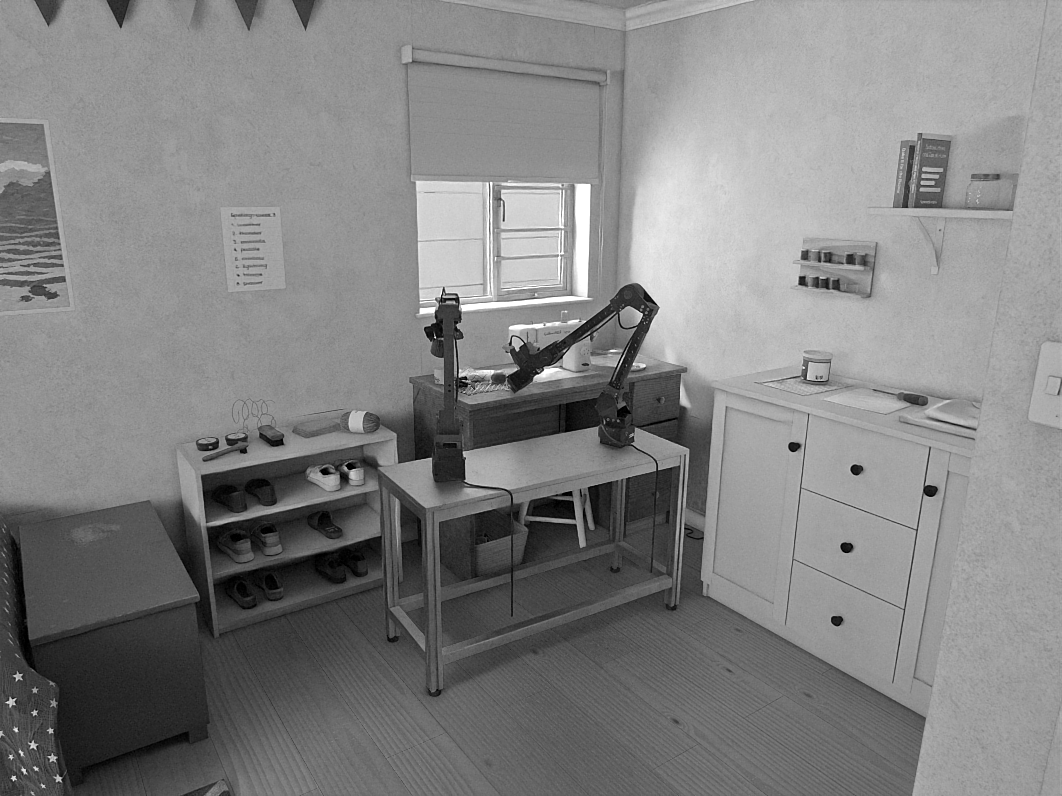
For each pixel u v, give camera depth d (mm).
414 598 2635
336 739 2148
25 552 2244
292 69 2681
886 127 2533
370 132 2891
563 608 2579
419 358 3227
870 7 2516
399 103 2931
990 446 1147
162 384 2665
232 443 2707
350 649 2574
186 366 2698
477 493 2268
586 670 2472
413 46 2912
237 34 2555
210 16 2497
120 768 2027
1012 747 1182
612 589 2981
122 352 2570
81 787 1959
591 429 2891
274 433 2710
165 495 2754
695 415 3450
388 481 2407
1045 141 1029
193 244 2623
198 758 2068
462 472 2364
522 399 2885
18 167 2291
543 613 2807
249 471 2878
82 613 1924
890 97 2506
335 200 2872
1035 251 1059
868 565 2305
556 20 3243
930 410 2182
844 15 2595
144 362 2616
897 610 2245
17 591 2125
